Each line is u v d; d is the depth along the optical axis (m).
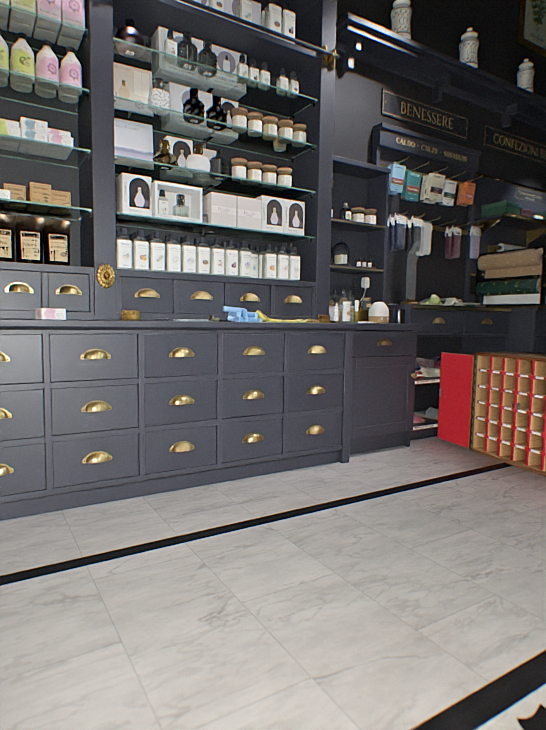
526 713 0.993
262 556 1.637
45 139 2.056
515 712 0.996
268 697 1.026
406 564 1.598
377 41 3.097
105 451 2.053
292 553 1.661
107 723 0.954
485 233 4.032
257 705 1.004
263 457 2.454
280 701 1.015
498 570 1.568
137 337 2.087
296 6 2.740
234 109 2.511
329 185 2.778
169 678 1.076
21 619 1.277
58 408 1.943
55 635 1.215
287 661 1.135
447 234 3.722
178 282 2.381
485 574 1.541
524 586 1.474
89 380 1.997
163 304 2.352
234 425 2.360
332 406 2.663
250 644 1.192
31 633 1.221
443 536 1.811
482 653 1.172
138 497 2.160
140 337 2.082
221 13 2.318
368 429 2.888
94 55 2.089
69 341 1.943
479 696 1.037
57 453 1.955
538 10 4.148
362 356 2.816
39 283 2.067
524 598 1.410
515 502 2.167
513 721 0.973
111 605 1.345
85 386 1.984
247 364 2.368
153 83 2.531
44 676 1.076
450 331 3.330
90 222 2.196
